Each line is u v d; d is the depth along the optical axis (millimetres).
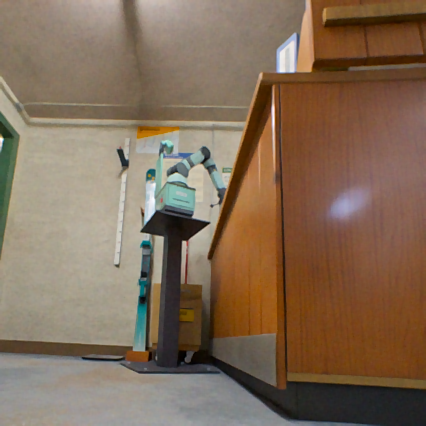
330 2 820
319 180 728
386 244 691
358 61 768
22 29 2033
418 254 684
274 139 756
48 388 883
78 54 2168
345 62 771
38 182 2680
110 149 2721
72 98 2558
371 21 786
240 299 1123
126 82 2371
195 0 1805
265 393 895
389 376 635
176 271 1754
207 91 2417
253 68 2204
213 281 2201
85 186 2657
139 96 2499
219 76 2279
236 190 1310
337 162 736
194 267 2479
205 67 2212
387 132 746
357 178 726
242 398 871
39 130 2784
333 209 712
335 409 645
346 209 711
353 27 791
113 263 2509
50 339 2403
